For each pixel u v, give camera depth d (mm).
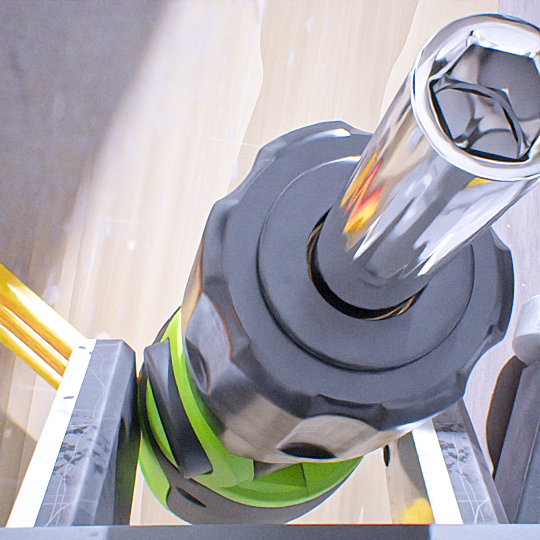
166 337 148
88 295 280
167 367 139
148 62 298
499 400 1160
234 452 135
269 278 91
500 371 1168
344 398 91
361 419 93
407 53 304
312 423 96
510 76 65
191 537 102
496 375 1166
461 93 68
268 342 91
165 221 286
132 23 299
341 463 152
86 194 287
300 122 297
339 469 152
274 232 92
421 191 64
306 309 91
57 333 251
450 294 93
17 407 271
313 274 93
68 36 298
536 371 1046
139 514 267
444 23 308
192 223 287
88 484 129
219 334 97
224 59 299
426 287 93
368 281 83
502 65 64
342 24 305
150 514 267
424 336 92
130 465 159
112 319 279
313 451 110
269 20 304
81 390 149
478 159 60
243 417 104
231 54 300
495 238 98
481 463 134
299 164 96
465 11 309
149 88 296
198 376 111
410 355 91
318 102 299
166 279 282
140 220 286
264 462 140
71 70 294
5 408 271
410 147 62
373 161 69
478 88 68
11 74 293
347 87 300
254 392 93
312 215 93
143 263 283
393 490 159
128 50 298
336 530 103
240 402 100
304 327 90
